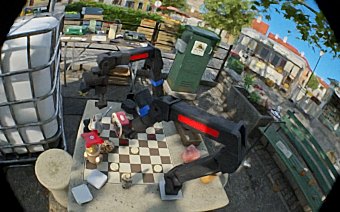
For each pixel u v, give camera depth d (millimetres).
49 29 590
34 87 720
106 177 568
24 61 584
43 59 691
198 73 2566
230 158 357
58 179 709
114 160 665
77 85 2190
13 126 702
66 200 836
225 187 1554
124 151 725
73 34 1853
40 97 764
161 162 742
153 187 620
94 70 594
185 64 2394
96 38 1898
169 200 588
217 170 412
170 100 485
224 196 665
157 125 946
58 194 748
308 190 1155
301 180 1271
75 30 1827
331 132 5522
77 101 1921
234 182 1639
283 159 1510
